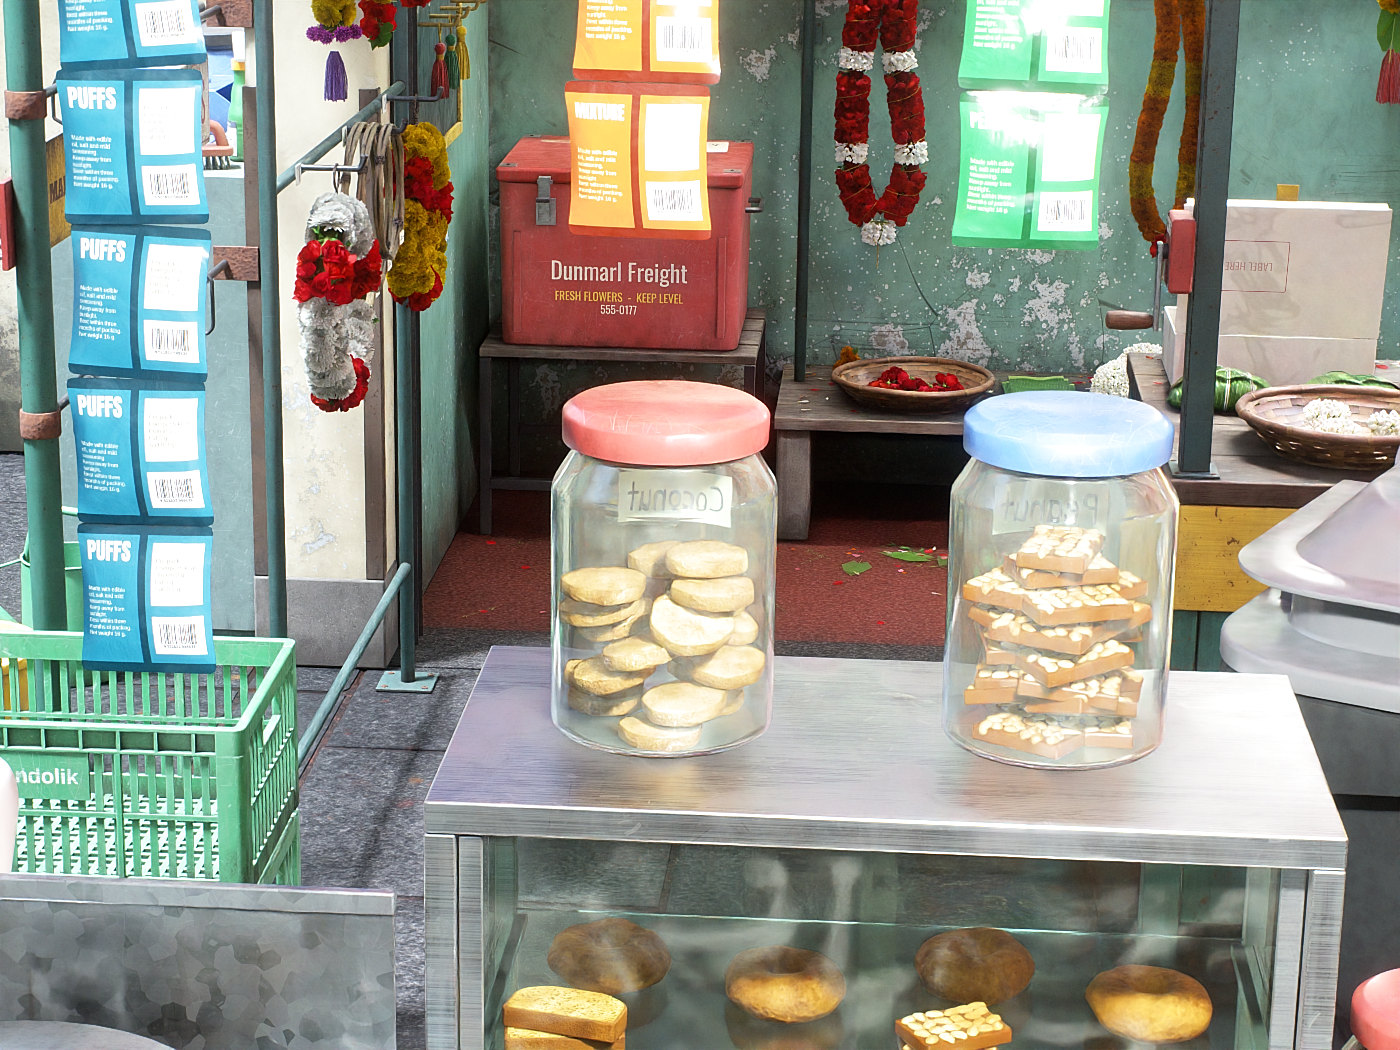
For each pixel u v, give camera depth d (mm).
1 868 3157
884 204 6285
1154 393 4479
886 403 6235
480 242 6473
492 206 6585
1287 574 2186
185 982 1533
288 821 3830
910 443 6668
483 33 6408
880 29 6199
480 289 6499
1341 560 2198
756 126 6497
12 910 1529
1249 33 6369
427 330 5778
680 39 1620
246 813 3522
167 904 1520
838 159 6260
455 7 5690
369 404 5271
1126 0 6368
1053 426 1524
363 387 4268
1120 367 6191
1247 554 2234
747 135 6503
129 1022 1542
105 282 1683
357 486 5318
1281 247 4409
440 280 4927
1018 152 1624
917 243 6543
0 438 6812
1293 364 4482
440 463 6005
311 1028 1535
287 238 5202
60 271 5319
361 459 5303
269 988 1531
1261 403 4255
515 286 6128
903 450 6673
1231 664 2212
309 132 5148
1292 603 2257
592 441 1528
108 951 1531
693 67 1627
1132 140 6449
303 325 4115
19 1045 1433
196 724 3848
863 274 6570
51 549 4148
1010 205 1635
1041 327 6575
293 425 5295
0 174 6642
